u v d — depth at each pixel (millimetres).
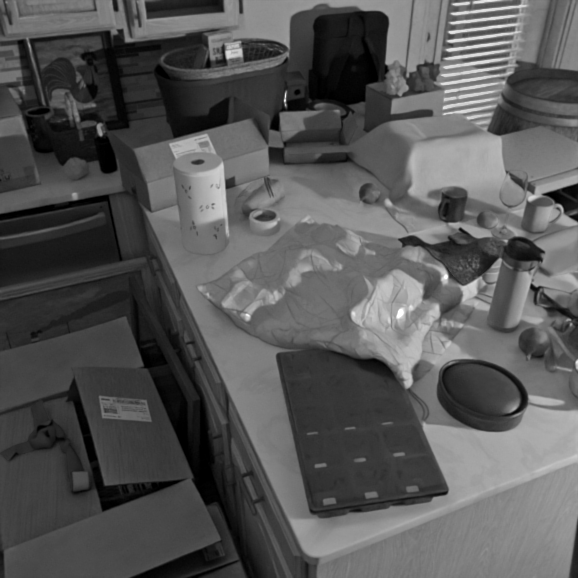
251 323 1588
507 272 1505
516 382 1407
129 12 2257
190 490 1681
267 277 1667
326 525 1167
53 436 1838
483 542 1400
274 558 1434
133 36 2308
